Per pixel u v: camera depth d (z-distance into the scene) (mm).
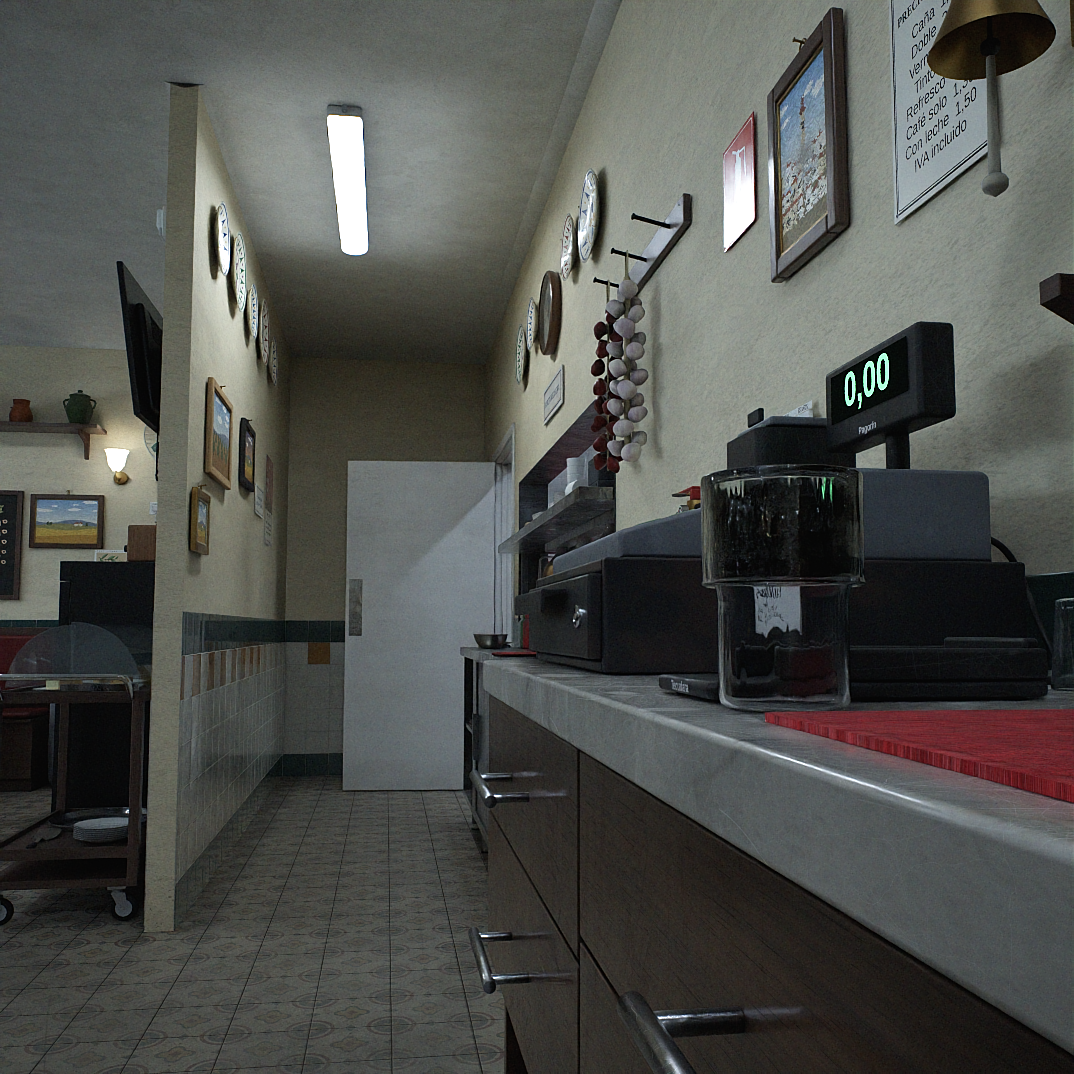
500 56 3350
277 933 3270
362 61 3381
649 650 889
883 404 1032
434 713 6190
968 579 939
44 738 6335
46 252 5102
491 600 6266
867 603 922
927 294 1282
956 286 1217
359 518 6255
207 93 3584
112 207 4556
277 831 4917
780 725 422
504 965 1111
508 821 1092
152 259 5197
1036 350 1065
